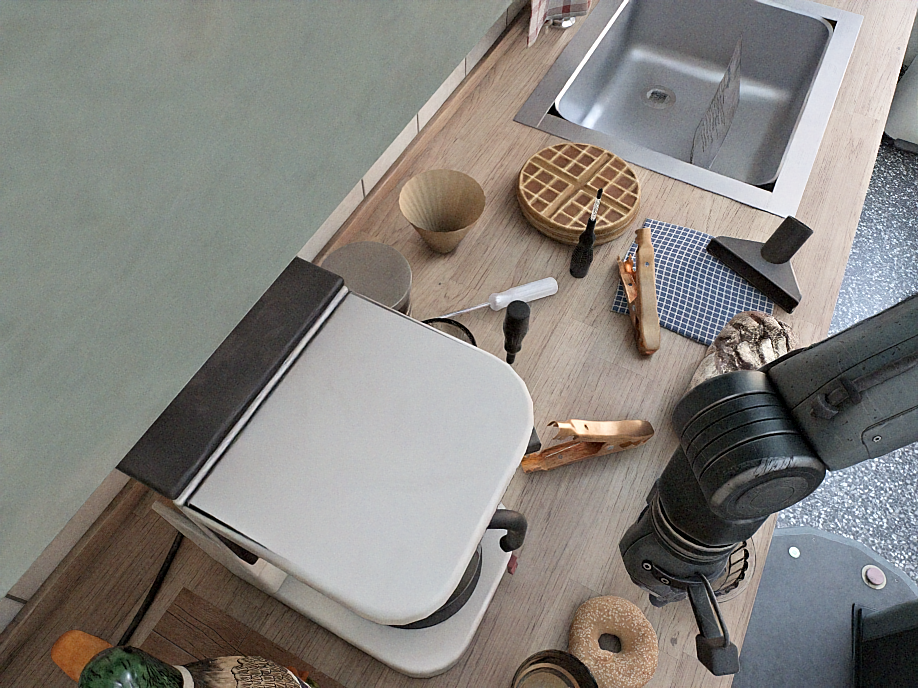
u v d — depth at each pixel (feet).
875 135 3.461
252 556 1.624
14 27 0.299
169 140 0.409
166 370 0.501
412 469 1.364
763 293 2.872
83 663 1.390
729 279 2.929
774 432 1.136
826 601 4.324
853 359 1.100
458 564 1.267
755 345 2.379
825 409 1.095
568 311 2.832
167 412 1.378
